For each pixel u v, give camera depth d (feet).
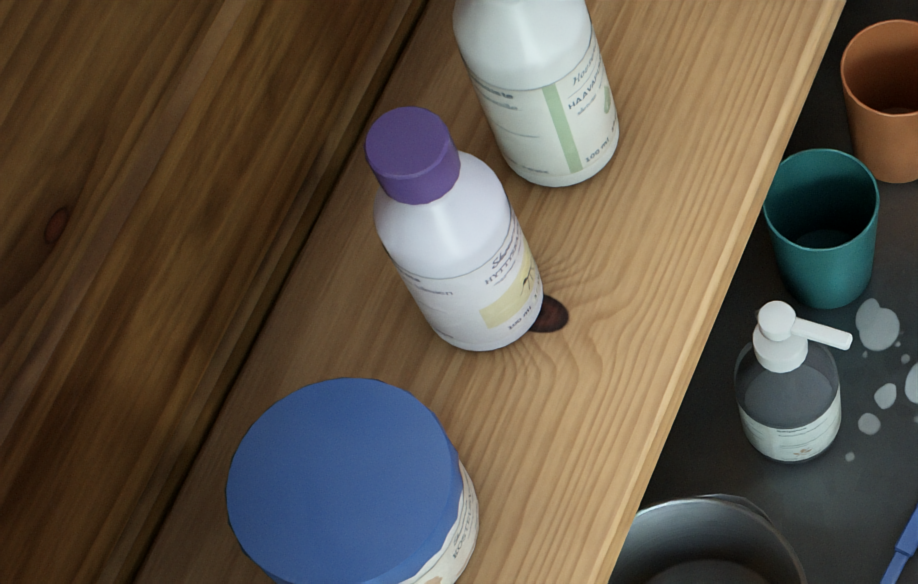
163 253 1.814
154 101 1.717
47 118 1.567
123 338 1.791
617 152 2.117
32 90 1.536
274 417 1.828
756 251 3.877
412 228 1.785
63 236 1.642
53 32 1.540
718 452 3.710
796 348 3.322
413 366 2.021
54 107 1.572
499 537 1.946
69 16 1.554
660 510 3.389
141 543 1.948
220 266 1.931
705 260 2.063
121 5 1.621
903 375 3.766
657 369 2.015
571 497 1.961
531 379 2.013
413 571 1.796
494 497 1.963
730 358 3.786
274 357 2.028
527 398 2.005
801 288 3.728
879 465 3.693
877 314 3.818
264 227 1.998
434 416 1.828
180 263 1.851
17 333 1.620
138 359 1.829
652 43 2.171
